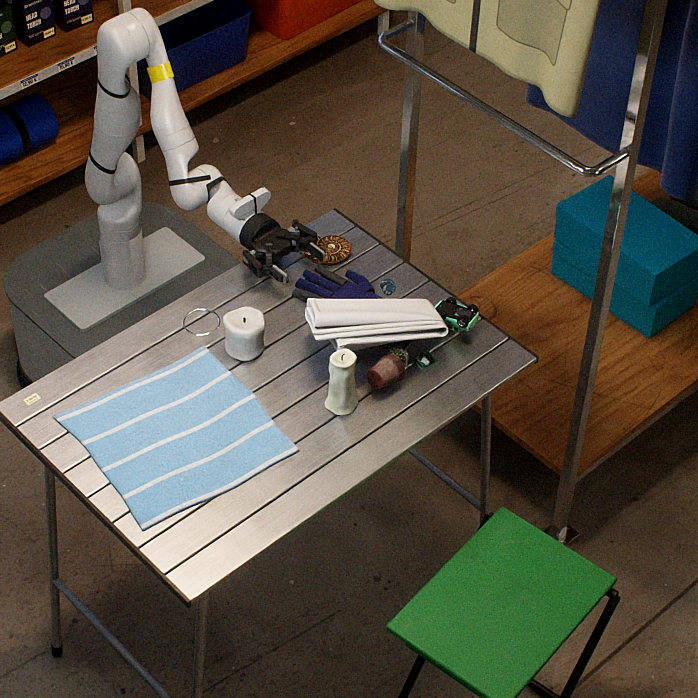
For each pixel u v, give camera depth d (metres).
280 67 4.608
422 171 4.275
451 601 2.722
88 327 3.383
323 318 2.699
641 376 3.429
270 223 2.928
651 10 2.432
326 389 2.729
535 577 2.762
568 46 2.423
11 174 4.042
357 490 3.470
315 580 3.294
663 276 3.395
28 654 3.150
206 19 4.507
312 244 2.916
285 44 4.483
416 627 2.682
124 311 3.432
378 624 3.219
